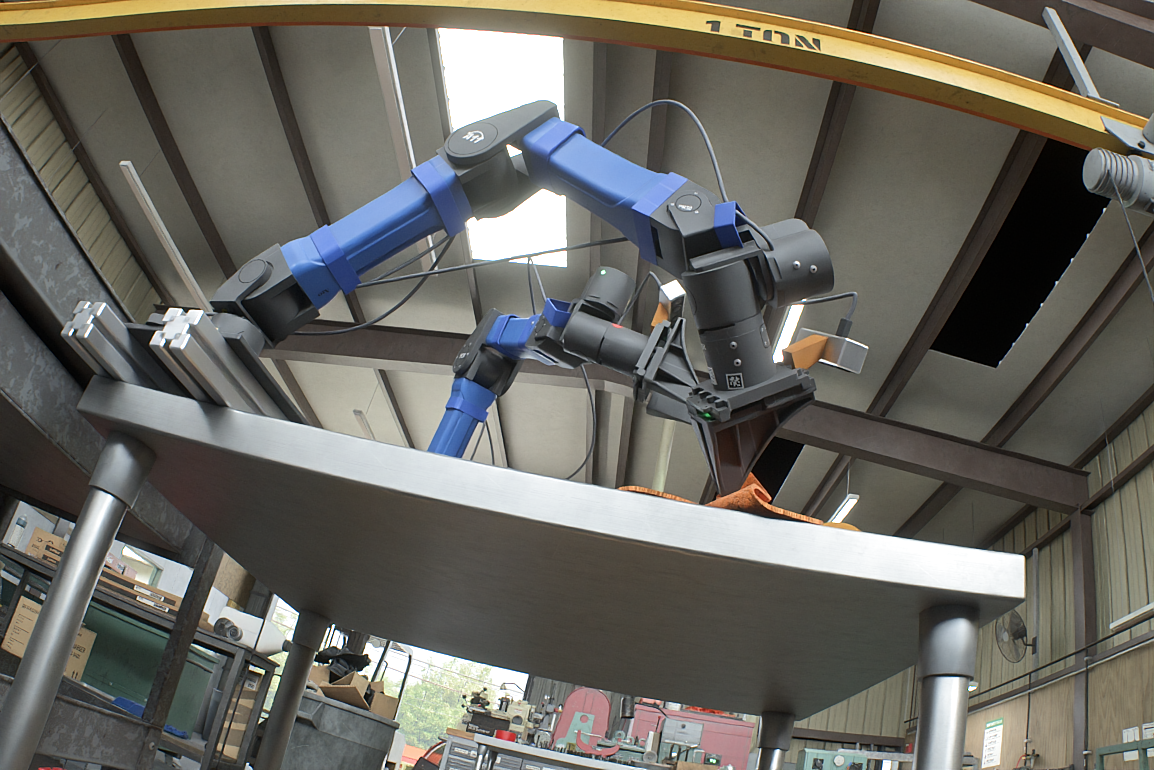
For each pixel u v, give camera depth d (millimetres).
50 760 2664
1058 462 7467
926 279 6021
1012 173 4740
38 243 569
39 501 991
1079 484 7102
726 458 650
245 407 635
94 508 589
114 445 617
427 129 5967
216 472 643
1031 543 8175
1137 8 3271
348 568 817
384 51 4274
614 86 5392
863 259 6088
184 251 7732
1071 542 7195
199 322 562
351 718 2829
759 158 5576
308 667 1101
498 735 3492
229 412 609
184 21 3078
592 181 711
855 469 8897
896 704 10540
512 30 3022
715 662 830
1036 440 7287
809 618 627
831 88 4821
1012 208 5117
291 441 594
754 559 541
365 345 8100
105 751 734
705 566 563
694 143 5653
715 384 642
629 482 11017
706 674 896
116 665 3773
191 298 8519
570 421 9815
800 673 812
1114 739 5127
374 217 750
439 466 583
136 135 6232
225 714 2919
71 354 673
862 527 10115
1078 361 6113
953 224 5438
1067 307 5652
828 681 827
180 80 5642
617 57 5163
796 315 5568
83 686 2943
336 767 2727
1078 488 7077
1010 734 7006
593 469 10936
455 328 8369
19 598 3493
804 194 5708
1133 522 6018
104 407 611
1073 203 4801
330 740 2762
